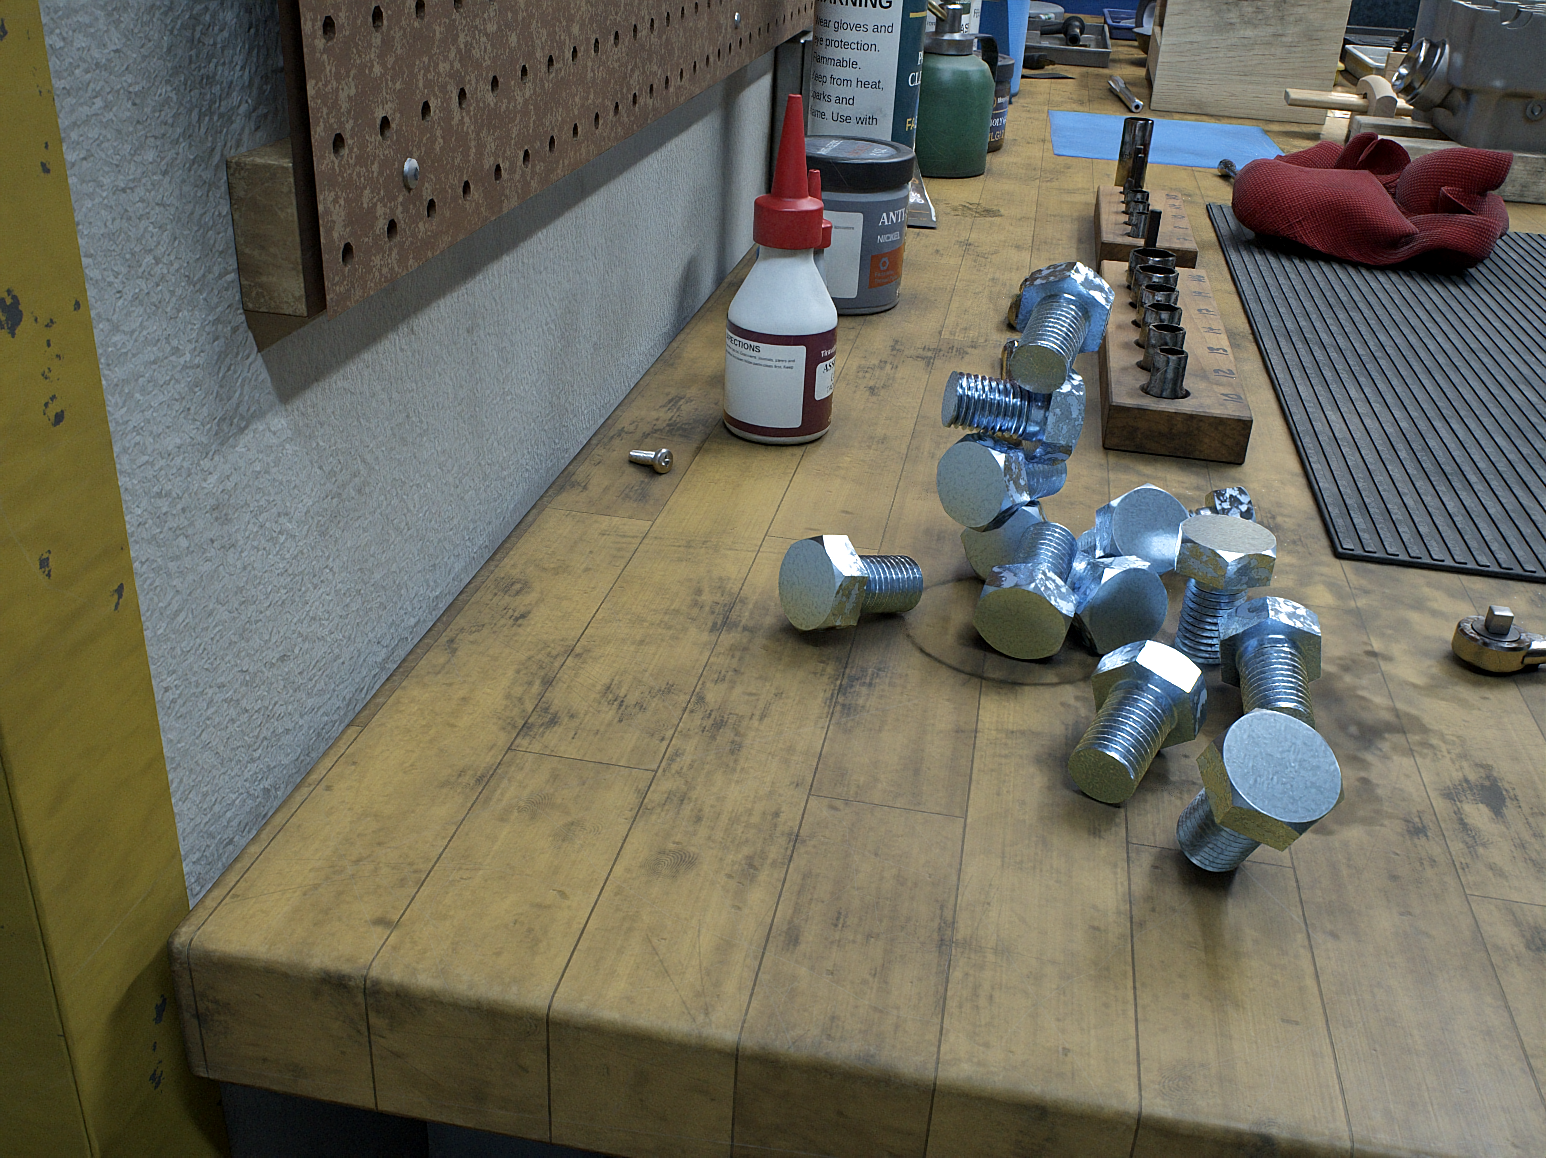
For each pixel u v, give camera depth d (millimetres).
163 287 311
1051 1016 317
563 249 576
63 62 270
